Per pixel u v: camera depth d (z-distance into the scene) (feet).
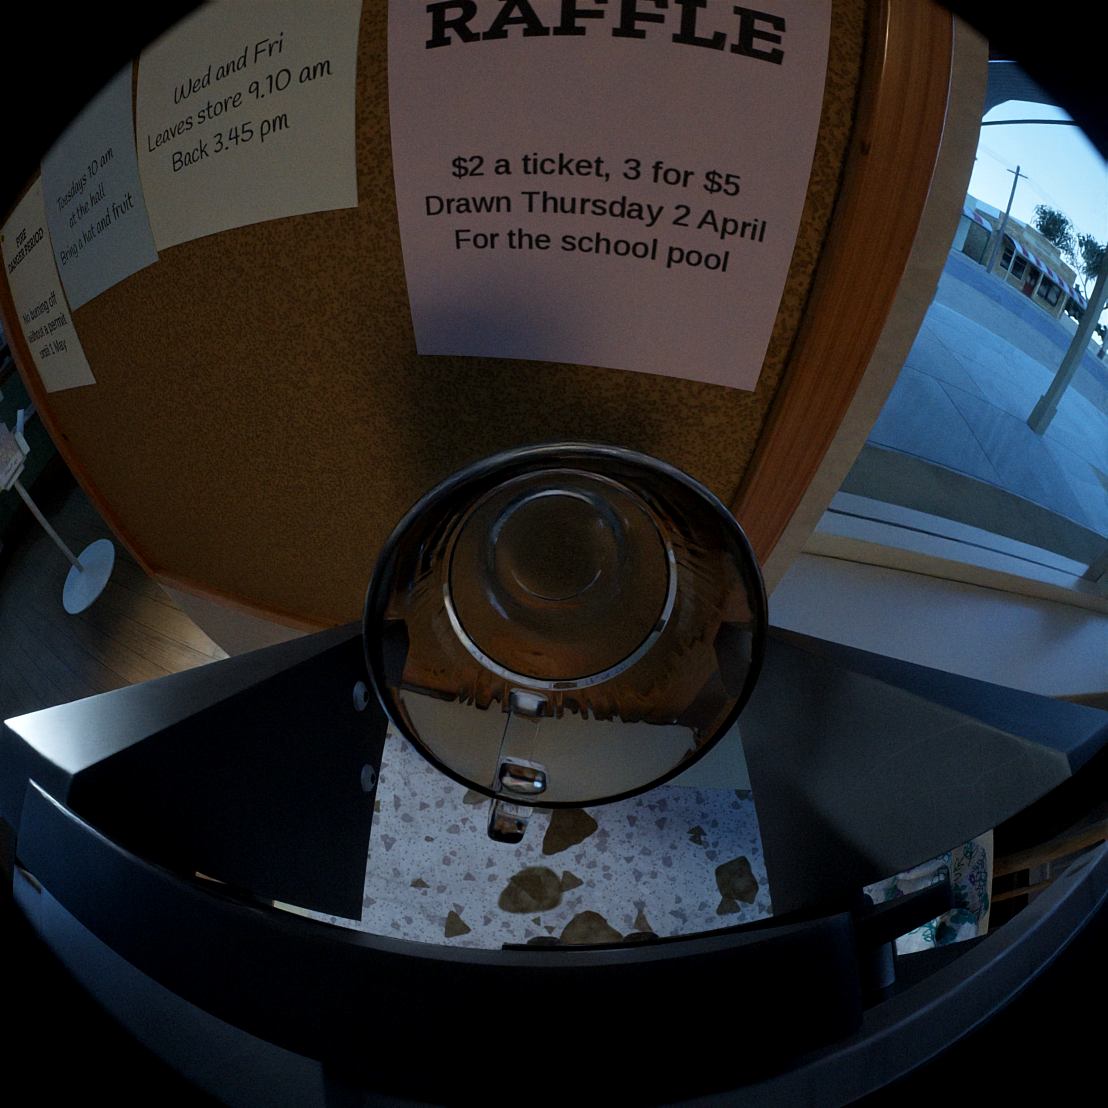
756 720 0.309
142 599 3.982
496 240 0.489
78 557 4.150
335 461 0.849
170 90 0.206
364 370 0.672
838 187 0.355
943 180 0.306
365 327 0.609
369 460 0.835
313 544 1.104
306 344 0.637
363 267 0.529
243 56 0.215
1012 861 1.174
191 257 0.486
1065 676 1.280
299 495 0.952
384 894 0.960
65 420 0.826
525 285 0.536
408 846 1.058
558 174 0.413
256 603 1.463
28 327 0.504
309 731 0.203
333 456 0.838
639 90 0.316
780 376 0.580
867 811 0.167
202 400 0.747
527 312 0.567
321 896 0.176
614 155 0.386
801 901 0.200
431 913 0.945
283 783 0.169
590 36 0.264
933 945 0.700
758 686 0.311
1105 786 2.581
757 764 0.297
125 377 0.695
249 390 0.721
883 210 0.333
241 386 0.713
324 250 0.505
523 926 0.947
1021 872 2.348
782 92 0.279
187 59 0.169
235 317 0.591
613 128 0.359
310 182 0.415
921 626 1.462
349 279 0.544
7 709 2.444
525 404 0.693
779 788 0.260
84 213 0.324
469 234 0.484
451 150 0.393
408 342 0.626
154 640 3.704
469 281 0.538
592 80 0.312
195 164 0.346
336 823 0.215
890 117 0.238
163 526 1.209
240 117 0.304
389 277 0.542
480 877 1.026
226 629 2.009
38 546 4.197
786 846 0.235
